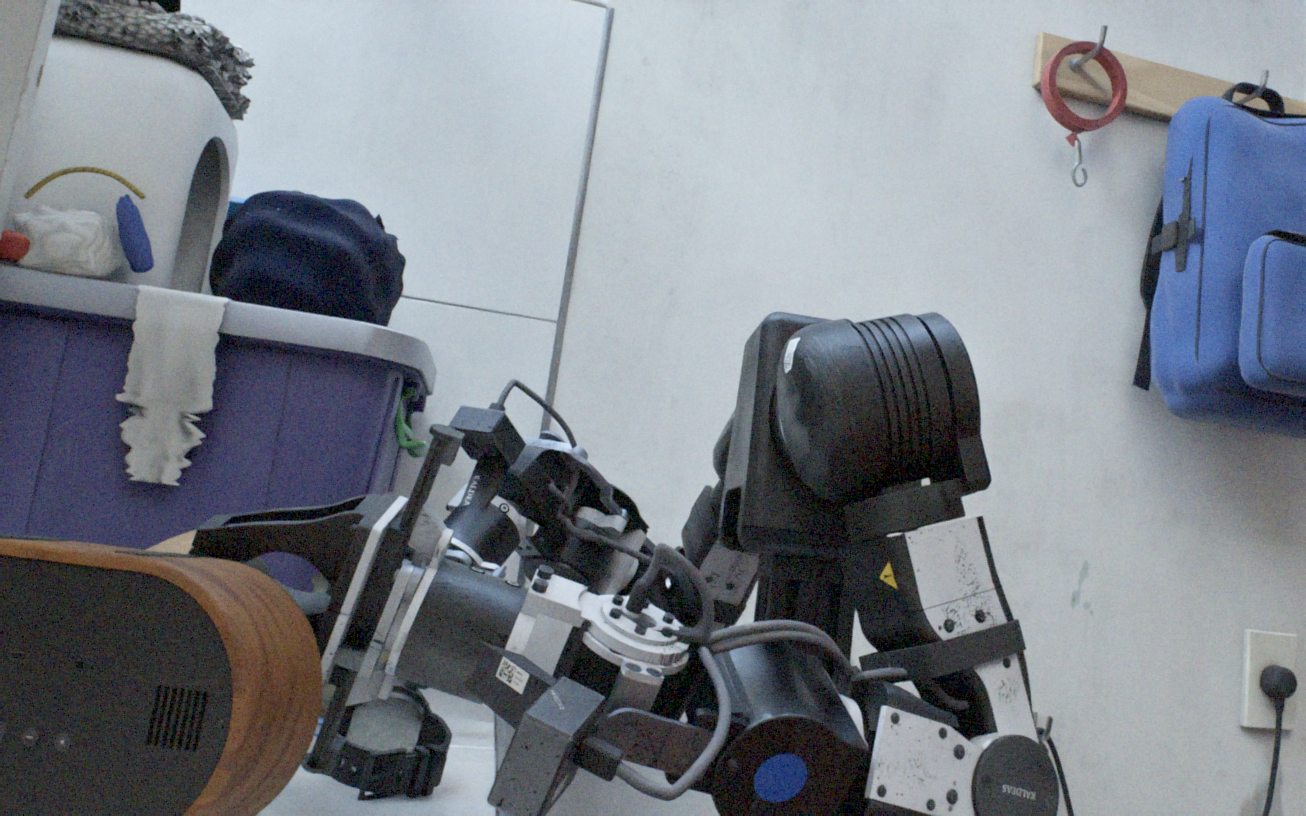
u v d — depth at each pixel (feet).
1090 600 4.178
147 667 1.340
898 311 4.109
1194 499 4.375
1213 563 4.360
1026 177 4.352
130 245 2.588
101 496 2.570
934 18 4.329
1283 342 3.744
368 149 3.629
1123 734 4.141
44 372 2.551
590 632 1.627
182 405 2.607
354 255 2.848
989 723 1.907
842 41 4.196
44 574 1.380
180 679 1.332
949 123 4.283
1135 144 4.526
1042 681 4.074
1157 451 4.355
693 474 3.797
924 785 1.778
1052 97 4.233
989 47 4.384
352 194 3.595
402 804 1.765
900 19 4.283
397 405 2.904
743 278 3.948
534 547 2.839
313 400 2.717
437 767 1.840
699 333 3.872
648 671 1.595
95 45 2.755
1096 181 4.446
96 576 1.371
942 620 1.906
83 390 2.577
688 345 3.855
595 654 1.607
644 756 1.588
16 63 2.488
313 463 2.706
